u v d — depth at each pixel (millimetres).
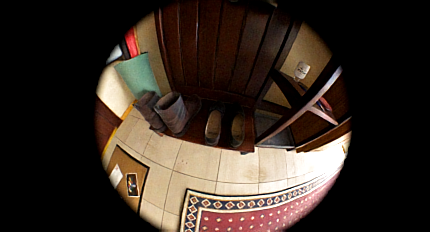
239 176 362
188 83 437
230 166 392
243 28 184
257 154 450
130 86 239
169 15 123
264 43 214
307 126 422
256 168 393
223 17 154
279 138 466
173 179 299
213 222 186
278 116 606
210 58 308
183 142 435
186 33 207
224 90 455
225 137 370
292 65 269
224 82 410
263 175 369
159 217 141
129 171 227
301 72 194
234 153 441
